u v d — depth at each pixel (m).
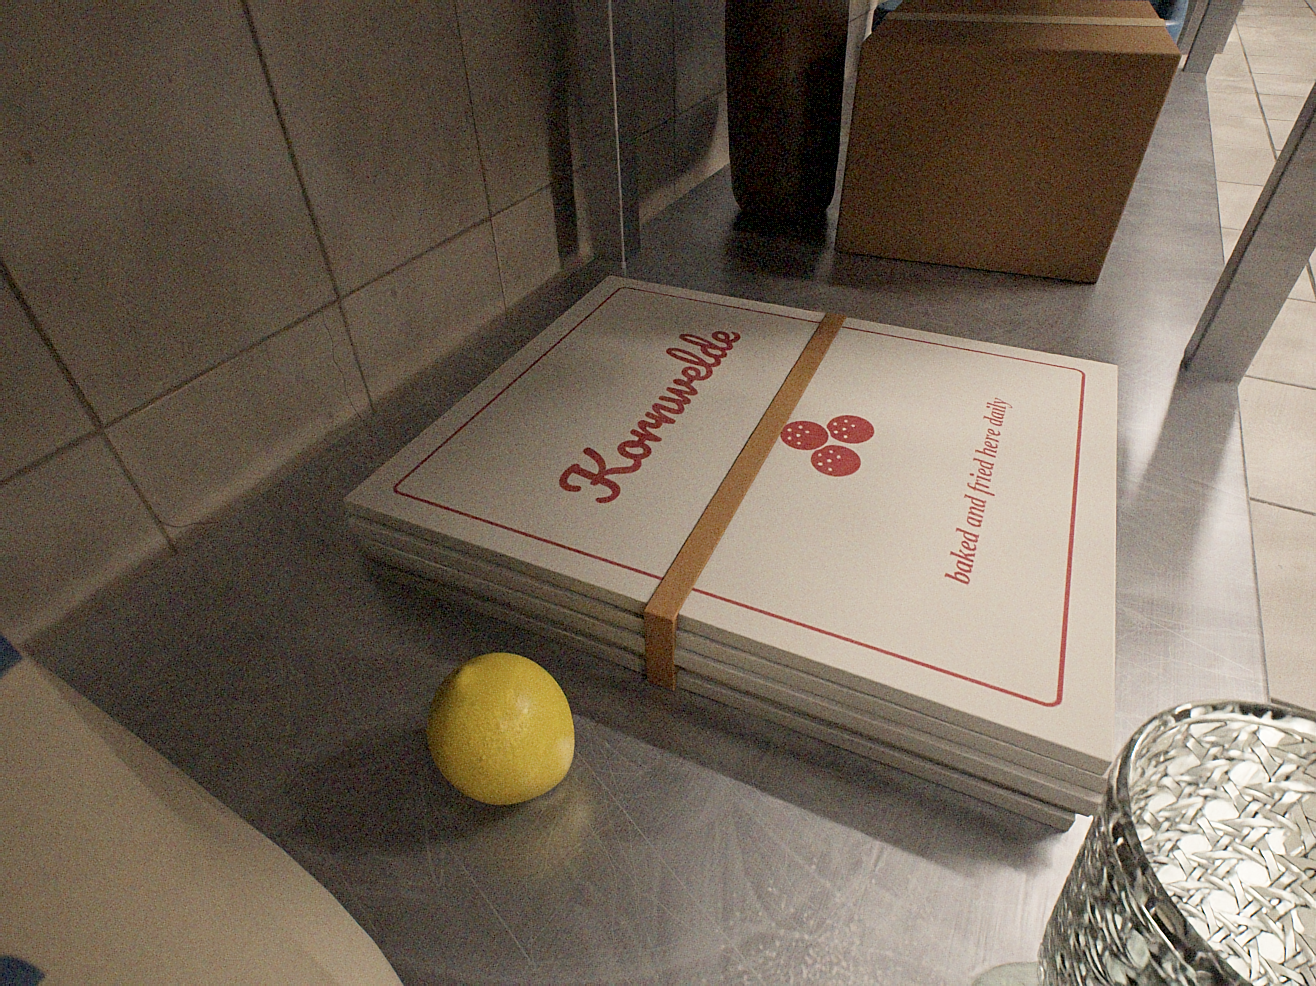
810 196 0.861
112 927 0.094
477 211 0.719
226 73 0.477
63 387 0.446
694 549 0.391
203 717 0.388
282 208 0.538
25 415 0.433
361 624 0.433
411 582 0.450
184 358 0.506
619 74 0.706
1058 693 0.320
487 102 0.689
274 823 0.344
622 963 0.296
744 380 0.519
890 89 0.704
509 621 0.428
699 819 0.339
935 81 0.687
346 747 0.373
